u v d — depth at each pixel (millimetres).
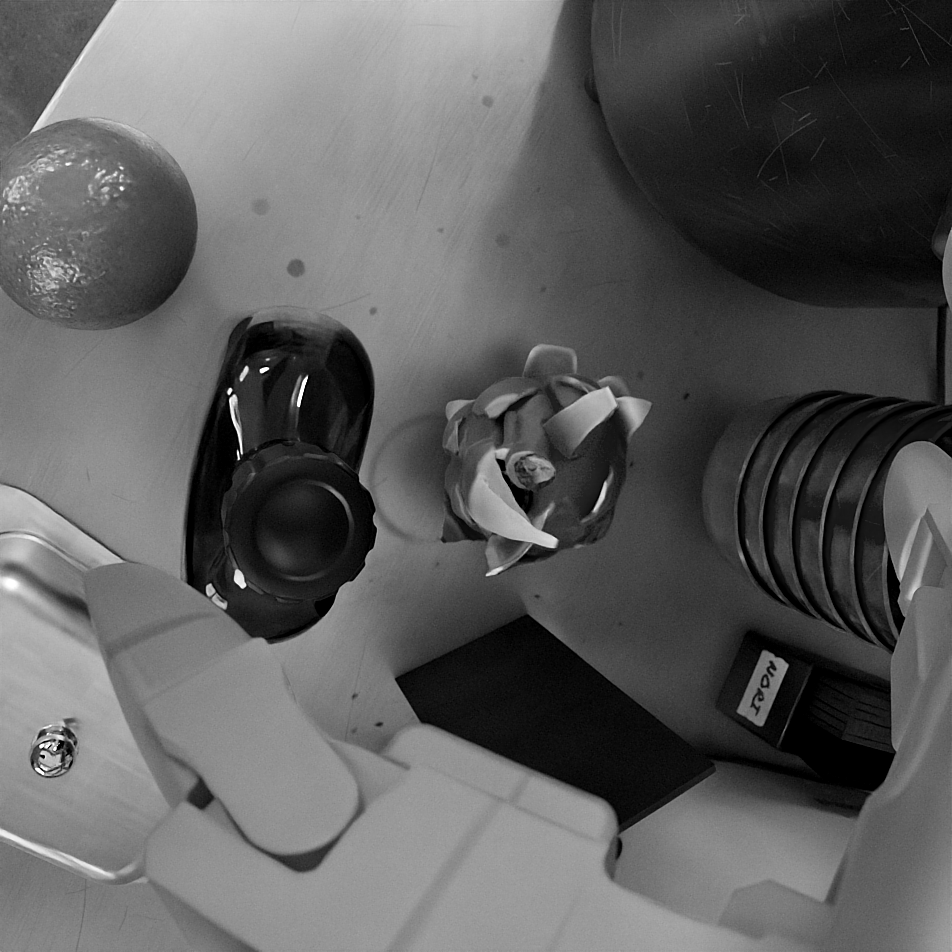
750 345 487
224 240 334
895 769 73
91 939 308
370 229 368
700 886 363
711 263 468
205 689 75
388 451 378
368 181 366
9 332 289
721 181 364
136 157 258
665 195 405
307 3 344
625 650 453
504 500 288
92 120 259
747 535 398
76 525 306
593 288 430
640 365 448
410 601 387
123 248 254
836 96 281
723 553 432
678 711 474
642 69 363
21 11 924
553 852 67
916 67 249
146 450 321
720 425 478
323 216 356
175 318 325
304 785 69
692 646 477
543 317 417
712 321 471
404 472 383
